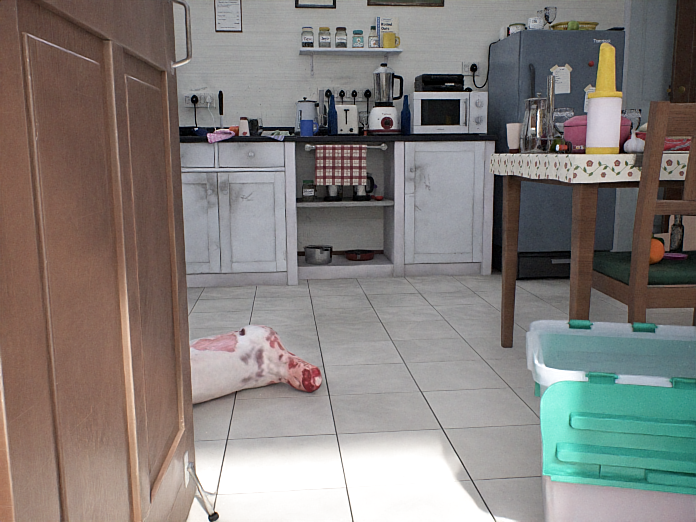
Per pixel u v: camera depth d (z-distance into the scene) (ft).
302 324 9.989
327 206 14.705
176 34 13.817
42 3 2.296
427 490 5.094
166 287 4.222
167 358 4.213
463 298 11.651
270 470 5.431
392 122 13.295
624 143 6.868
